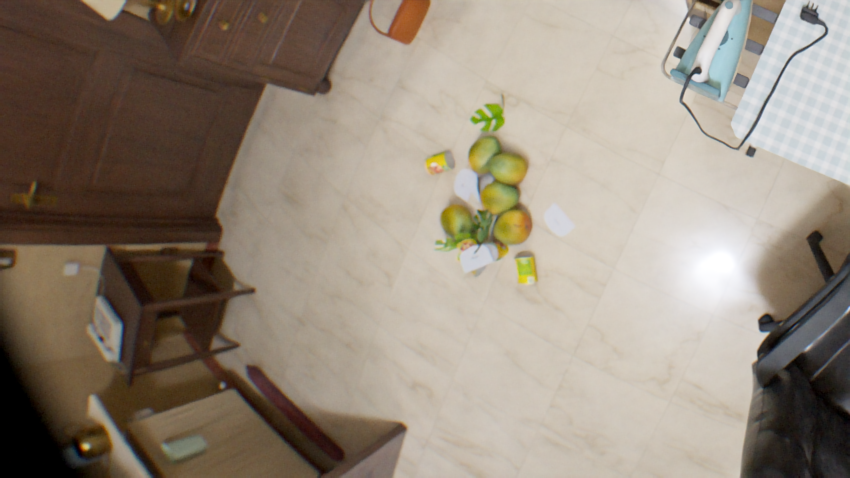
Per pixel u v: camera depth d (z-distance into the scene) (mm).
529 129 1750
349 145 1661
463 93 1776
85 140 775
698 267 1622
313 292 1426
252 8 1209
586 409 1406
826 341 1100
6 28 463
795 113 957
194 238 1260
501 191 1568
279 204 1532
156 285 1033
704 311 1568
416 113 1734
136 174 1010
